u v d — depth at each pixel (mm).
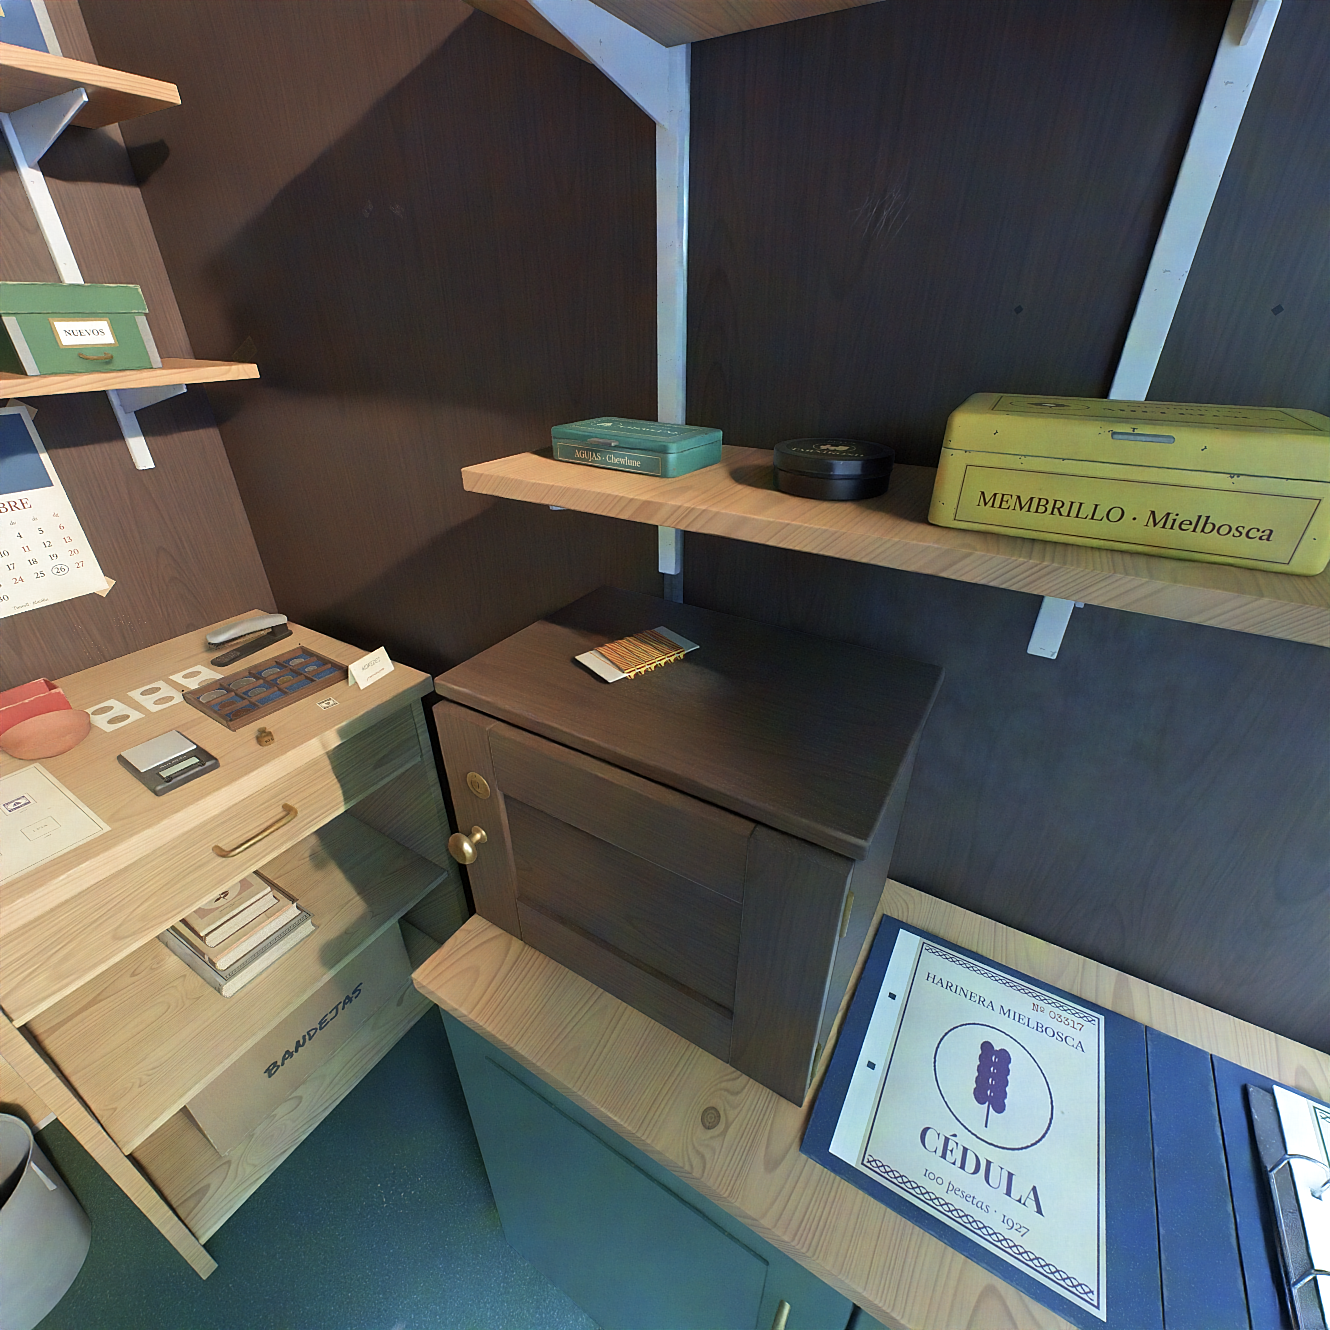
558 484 514
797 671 610
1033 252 484
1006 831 699
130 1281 1041
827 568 679
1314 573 332
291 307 945
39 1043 1005
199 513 1202
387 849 1367
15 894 682
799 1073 537
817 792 457
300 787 964
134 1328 993
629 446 534
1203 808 586
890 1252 477
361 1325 996
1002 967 681
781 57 514
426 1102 1276
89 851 736
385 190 769
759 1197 507
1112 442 349
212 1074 970
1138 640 556
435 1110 1263
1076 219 464
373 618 1190
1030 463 371
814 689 581
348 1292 1029
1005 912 744
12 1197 922
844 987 632
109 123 915
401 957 1371
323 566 1204
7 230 906
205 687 1026
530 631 685
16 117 861
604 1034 621
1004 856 713
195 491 1187
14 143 882
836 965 503
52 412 993
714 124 559
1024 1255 473
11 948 705
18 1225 937
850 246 544
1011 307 505
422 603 1088
